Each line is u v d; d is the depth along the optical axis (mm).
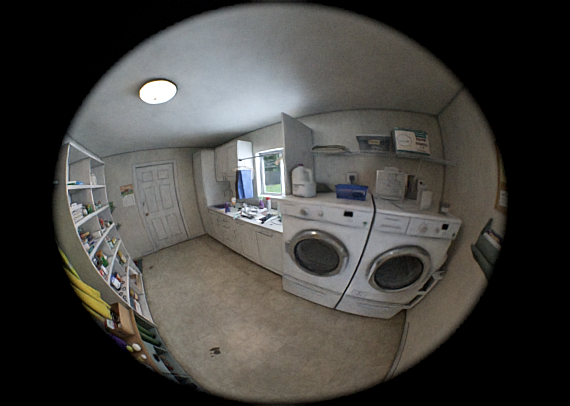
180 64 213
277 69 498
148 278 1094
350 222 740
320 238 876
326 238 850
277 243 1422
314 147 1267
